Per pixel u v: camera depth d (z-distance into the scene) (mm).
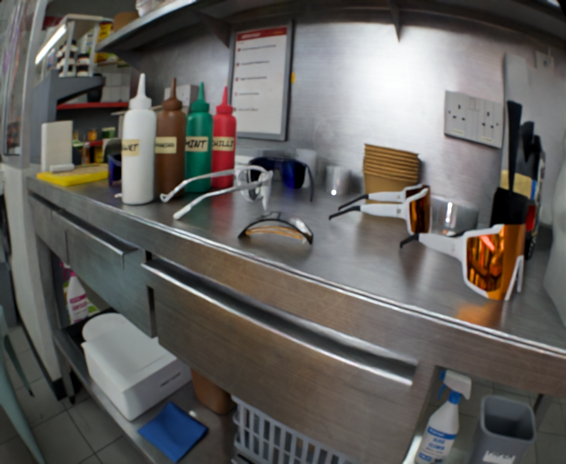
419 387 274
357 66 731
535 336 196
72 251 681
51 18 2119
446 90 590
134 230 448
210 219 445
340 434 334
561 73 422
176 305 451
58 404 1119
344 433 330
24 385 1123
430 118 659
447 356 236
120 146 1111
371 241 412
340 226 469
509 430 592
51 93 943
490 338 212
